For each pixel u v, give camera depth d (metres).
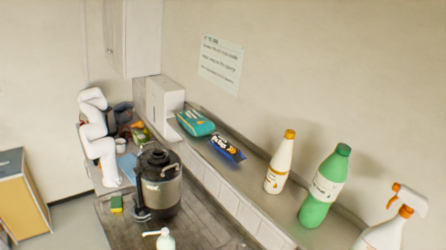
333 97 0.629
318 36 0.620
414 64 0.438
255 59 0.832
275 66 0.769
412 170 0.484
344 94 0.600
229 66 0.948
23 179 1.377
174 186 1.081
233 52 0.911
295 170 0.796
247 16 0.811
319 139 0.695
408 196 0.388
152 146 1.706
